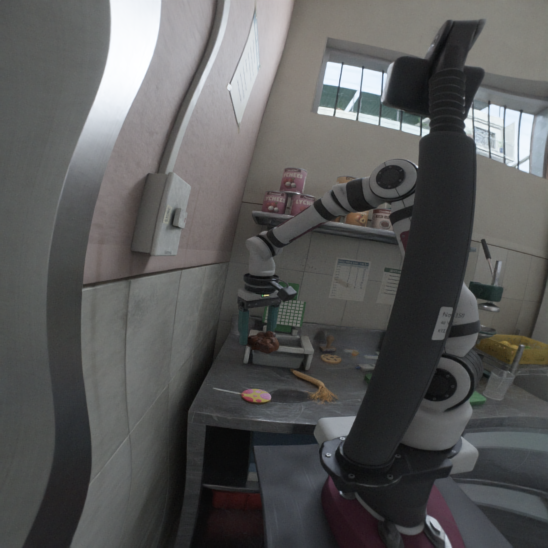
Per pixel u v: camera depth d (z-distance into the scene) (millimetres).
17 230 158
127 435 322
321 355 952
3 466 171
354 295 1141
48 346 167
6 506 174
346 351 1044
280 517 269
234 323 1096
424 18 1048
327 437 278
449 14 1051
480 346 1100
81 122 154
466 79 211
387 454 201
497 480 555
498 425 539
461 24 185
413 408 197
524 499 573
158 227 294
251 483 600
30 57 148
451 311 191
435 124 202
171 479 584
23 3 146
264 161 1085
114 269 268
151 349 415
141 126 241
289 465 378
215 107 445
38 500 175
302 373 757
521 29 1072
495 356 939
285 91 1060
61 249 173
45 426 170
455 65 186
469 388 230
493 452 547
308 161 1092
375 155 1099
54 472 178
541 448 556
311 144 1086
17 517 175
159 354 456
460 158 182
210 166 537
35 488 174
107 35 149
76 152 158
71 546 241
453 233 186
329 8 1026
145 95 221
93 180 190
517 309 1187
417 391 195
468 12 1055
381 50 1069
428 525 247
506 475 554
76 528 227
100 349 258
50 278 166
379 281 1143
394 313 215
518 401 620
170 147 313
